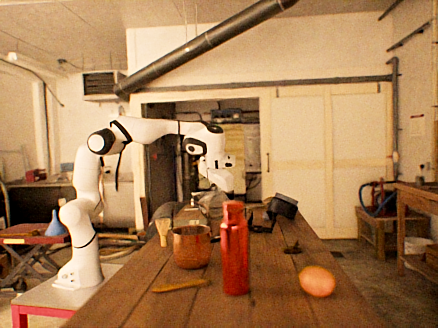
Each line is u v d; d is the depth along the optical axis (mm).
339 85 3972
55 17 3719
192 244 1014
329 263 1042
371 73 3911
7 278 2448
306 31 3971
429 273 2435
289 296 826
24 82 5725
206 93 4110
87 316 760
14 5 3389
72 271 1345
